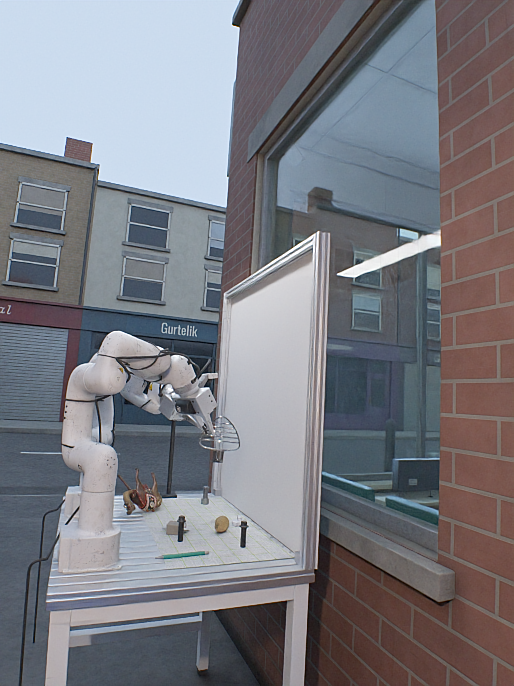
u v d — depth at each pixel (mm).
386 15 1391
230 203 2682
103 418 1563
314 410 1106
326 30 1672
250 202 2332
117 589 896
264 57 2361
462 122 989
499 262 866
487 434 854
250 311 1686
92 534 996
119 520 1372
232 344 1854
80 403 1116
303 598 1058
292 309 1337
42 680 1592
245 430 1611
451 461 930
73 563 956
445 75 1052
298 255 1284
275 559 1115
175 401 1317
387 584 1070
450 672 865
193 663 1777
